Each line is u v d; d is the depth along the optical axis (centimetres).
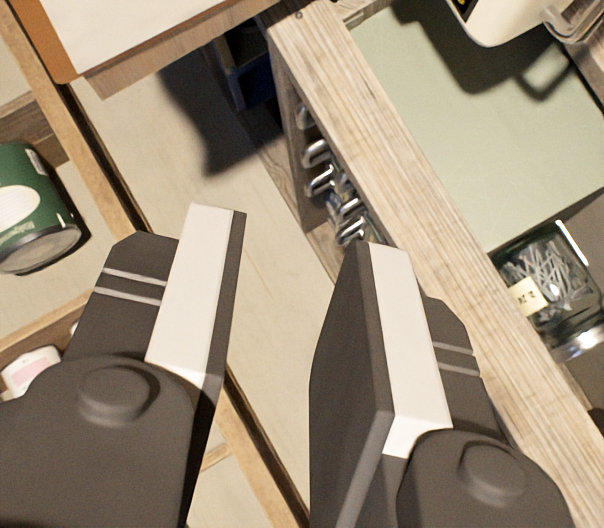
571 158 85.2
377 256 10.0
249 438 144.7
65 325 155.9
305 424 176.5
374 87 80.2
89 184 152.4
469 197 85.2
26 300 183.0
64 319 151.6
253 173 184.7
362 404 7.9
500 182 85.2
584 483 74.2
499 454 6.8
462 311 76.8
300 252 181.7
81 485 5.6
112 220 151.2
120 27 63.9
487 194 85.1
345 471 8.0
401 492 6.8
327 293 180.2
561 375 75.6
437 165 85.8
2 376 161.3
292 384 177.8
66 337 165.0
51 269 183.7
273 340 179.3
